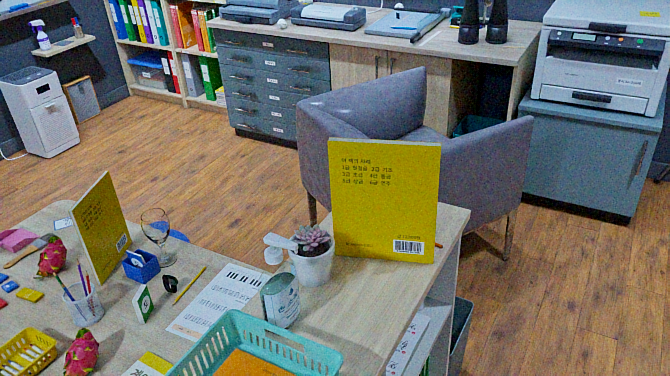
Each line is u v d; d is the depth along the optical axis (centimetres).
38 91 330.1
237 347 95.7
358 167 102.4
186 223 281.1
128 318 149.9
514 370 194.4
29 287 162.9
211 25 315.2
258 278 160.6
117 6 392.0
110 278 164.3
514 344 204.1
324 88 302.6
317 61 295.6
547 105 248.0
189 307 152.1
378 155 100.0
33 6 337.9
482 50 250.6
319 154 219.1
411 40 258.6
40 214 195.6
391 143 98.4
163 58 393.2
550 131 250.4
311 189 240.2
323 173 221.5
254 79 325.2
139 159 341.5
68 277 165.8
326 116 214.0
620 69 227.8
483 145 195.1
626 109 234.5
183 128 375.4
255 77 324.0
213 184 311.6
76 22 367.3
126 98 426.2
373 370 90.4
